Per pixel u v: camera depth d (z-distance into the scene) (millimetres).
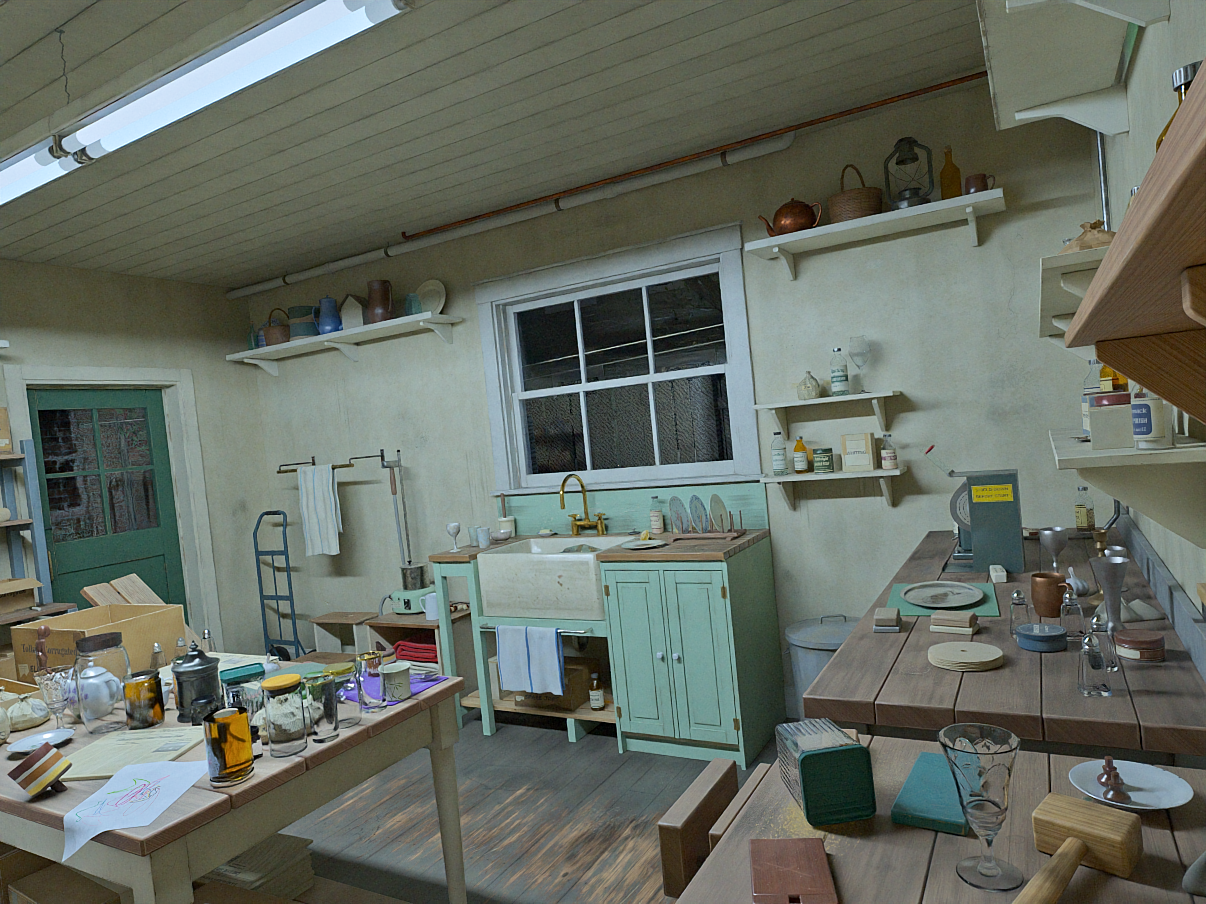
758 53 2641
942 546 2856
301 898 2228
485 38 2366
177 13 2081
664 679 3327
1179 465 1263
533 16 2270
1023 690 1408
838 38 2591
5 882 2081
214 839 1551
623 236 3931
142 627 2515
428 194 3760
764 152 3397
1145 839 949
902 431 3348
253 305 5358
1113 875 886
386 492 4874
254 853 2296
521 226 4229
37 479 3914
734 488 3726
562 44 2449
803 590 3614
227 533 5122
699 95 2932
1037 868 913
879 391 3382
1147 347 969
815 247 3407
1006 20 1501
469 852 2748
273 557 5412
